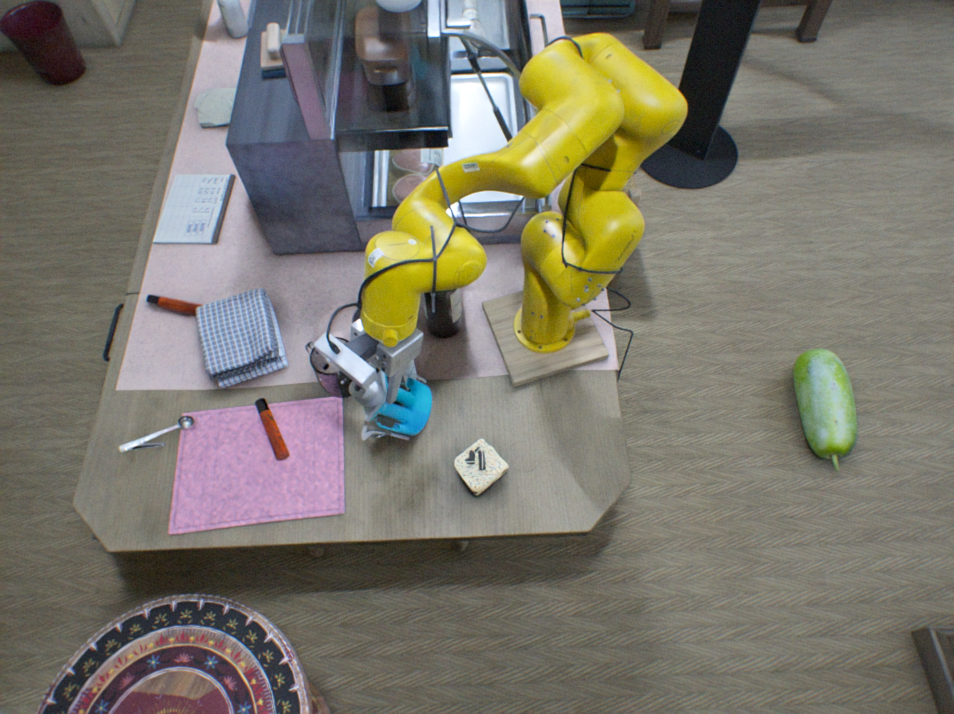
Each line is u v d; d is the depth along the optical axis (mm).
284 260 1543
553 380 1375
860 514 1942
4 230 2559
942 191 2528
